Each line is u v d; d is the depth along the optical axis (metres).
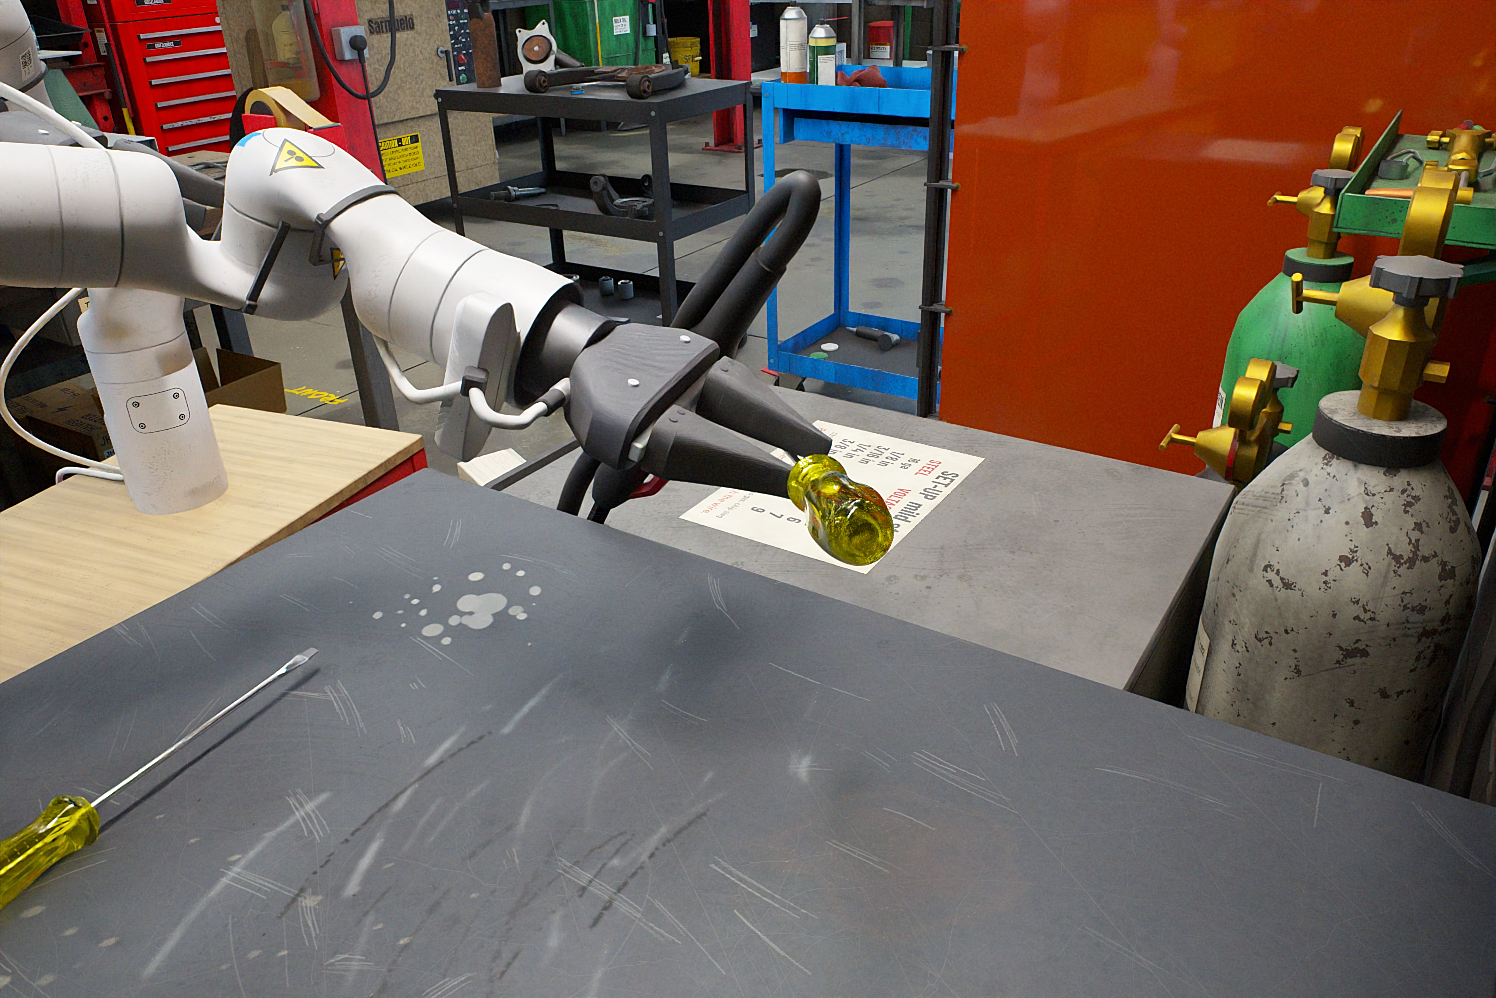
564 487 0.836
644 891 0.491
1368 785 0.534
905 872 0.496
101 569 0.990
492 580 0.733
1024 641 0.800
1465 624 0.736
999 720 0.588
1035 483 1.022
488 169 5.459
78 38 4.836
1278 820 0.516
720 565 0.741
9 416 1.009
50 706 0.623
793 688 0.619
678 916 0.478
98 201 0.521
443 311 0.563
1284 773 0.544
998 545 0.923
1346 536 0.719
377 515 0.820
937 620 0.828
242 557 1.010
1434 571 0.709
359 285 0.573
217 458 1.110
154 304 1.007
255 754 0.581
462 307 0.512
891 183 5.841
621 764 0.567
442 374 3.498
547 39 3.457
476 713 0.608
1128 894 0.480
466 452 0.552
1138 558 0.898
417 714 0.608
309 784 0.560
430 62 4.978
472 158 5.355
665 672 0.636
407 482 0.868
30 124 0.649
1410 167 1.212
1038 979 0.443
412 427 3.127
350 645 0.670
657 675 0.634
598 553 0.760
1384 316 0.782
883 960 0.454
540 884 0.496
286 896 0.493
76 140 0.592
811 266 4.464
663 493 1.028
